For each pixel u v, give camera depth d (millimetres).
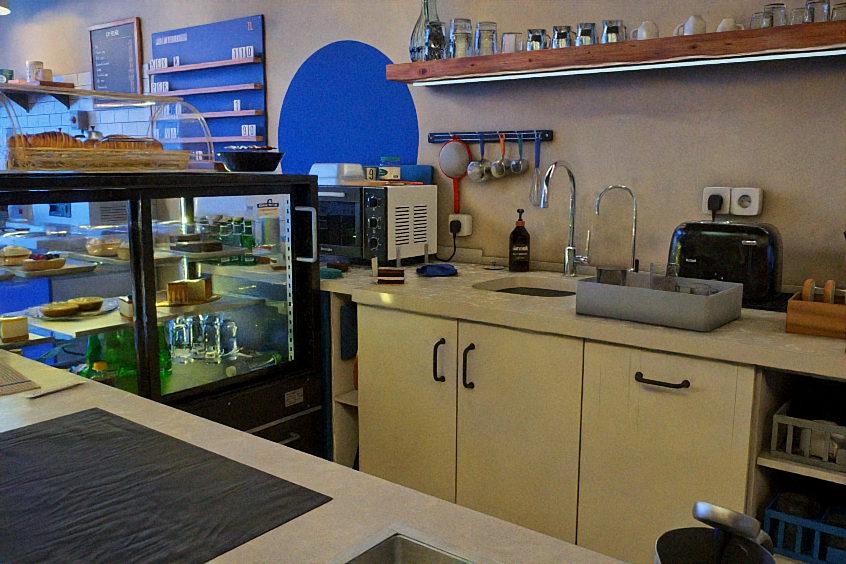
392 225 2642
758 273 2004
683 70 2298
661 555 517
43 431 1046
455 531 769
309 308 2388
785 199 2167
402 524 784
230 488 866
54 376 1318
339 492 859
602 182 2504
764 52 1978
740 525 498
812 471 1580
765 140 2181
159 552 723
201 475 902
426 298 2100
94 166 1883
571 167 2447
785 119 2142
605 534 1863
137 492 855
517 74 2472
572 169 2454
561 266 2623
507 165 2683
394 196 2635
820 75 2074
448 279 2448
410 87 2945
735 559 518
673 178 2358
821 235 2122
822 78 2072
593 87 2483
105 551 725
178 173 2693
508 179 2725
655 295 1751
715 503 1683
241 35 3493
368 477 901
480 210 2816
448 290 2235
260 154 2210
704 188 2303
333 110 3212
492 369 2011
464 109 2804
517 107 2666
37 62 4470
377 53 3025
